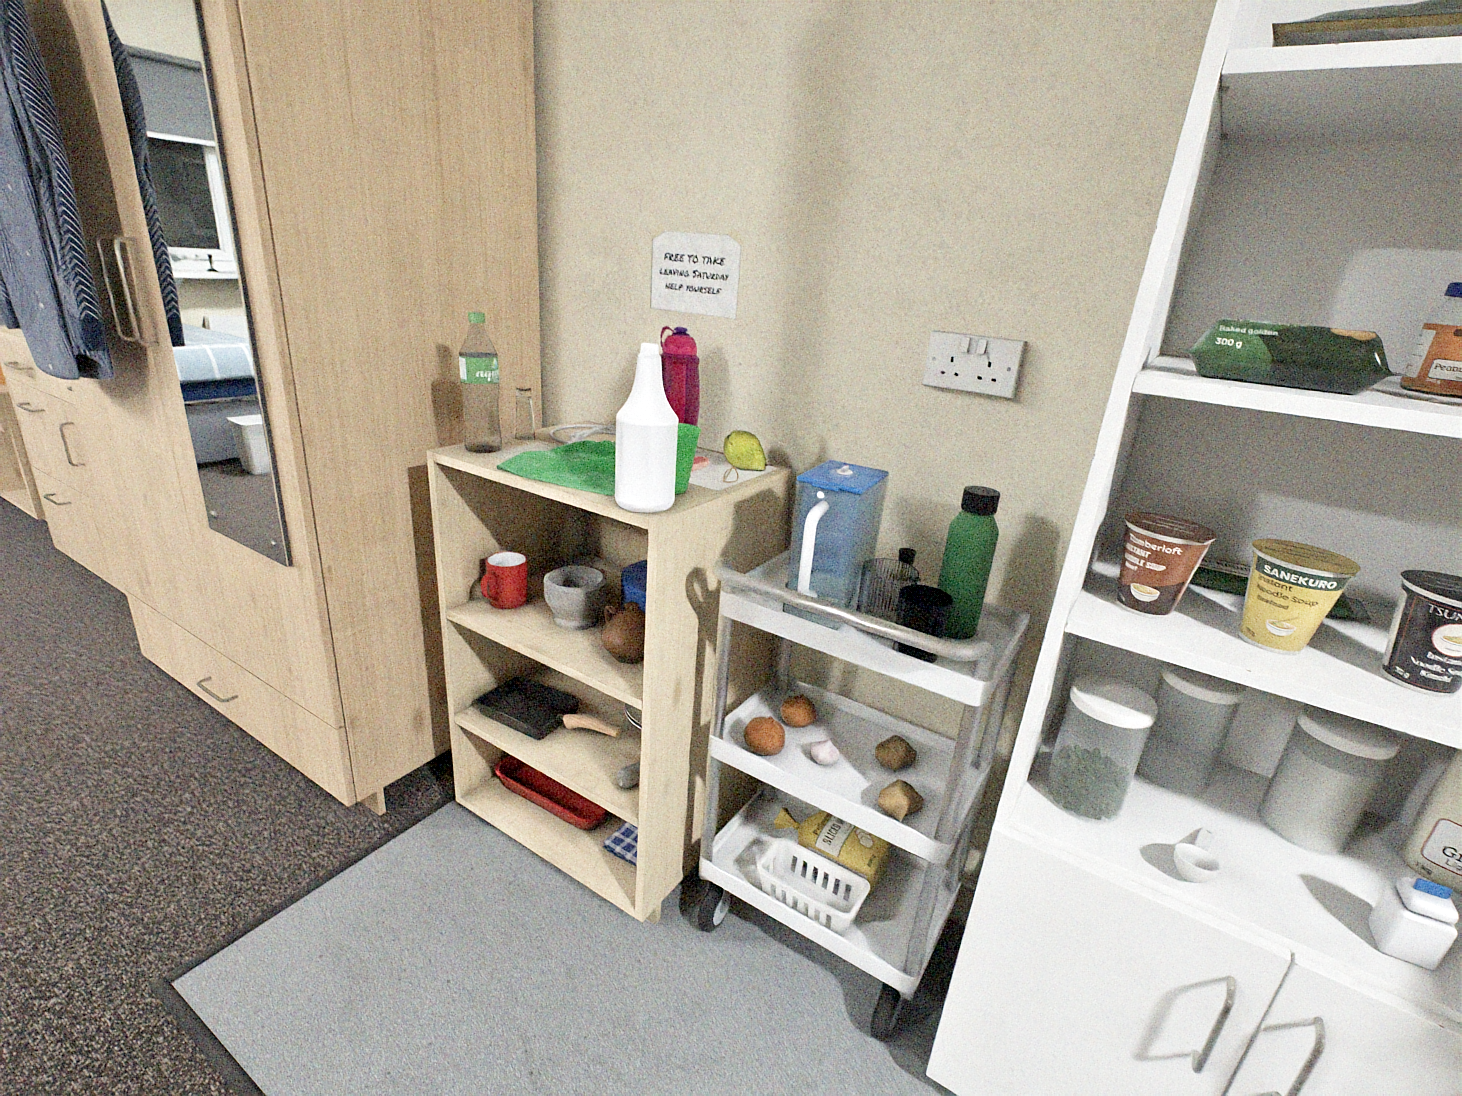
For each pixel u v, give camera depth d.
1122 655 1.154
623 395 1.603
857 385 1.301
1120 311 1.052
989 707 1.336
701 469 1.349
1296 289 0.917
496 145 1.442
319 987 1.262
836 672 1.500
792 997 1.312
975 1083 1.093
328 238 1.224
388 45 1.223
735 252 1.358
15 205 1.419
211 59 1.079
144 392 1.541
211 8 1.044
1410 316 0.867
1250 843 0.952
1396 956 0.796
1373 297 0.880
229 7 1.032
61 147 1.278
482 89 1.385
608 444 1.315
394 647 1.554
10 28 1.203
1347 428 0.927
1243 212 0.924
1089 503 0.800
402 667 1.586
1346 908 0.861
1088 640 1.176
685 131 1.345
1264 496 0.995
